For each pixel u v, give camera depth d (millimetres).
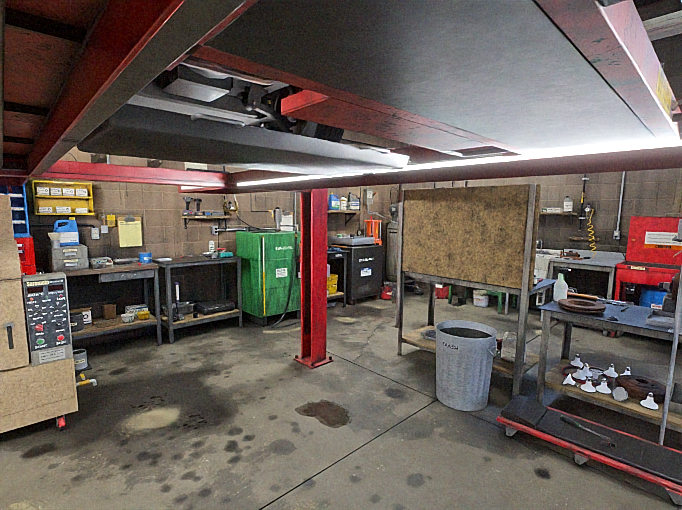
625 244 4691
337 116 730
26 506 1781
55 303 2269
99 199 3837
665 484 1839
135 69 456
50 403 2307
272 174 2368
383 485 1963
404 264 3594
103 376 3199
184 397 2861
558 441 2182
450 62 460
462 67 476
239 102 1992
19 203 3334
